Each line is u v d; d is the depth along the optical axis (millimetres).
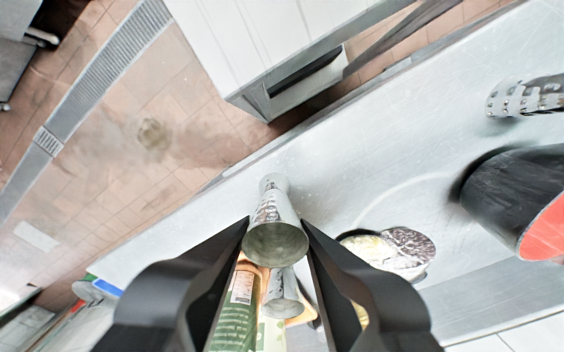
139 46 624
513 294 205
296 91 595
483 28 102
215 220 185
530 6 94
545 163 98
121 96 713
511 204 109
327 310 64
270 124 790
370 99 125
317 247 78
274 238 111
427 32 612
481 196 133
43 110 729
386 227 195
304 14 87
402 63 536
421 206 180
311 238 87
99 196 986
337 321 61
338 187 165
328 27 90
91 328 942
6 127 760
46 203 1009
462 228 200
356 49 644
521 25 99
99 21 578
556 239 125
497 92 117
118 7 561
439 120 133
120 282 251
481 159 152
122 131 792
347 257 64
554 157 96
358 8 86
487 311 208
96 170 896
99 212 1051
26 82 666
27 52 592
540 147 111
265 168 153
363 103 126
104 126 777
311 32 91
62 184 939
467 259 236
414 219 190
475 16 580
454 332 211
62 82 675
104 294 730
